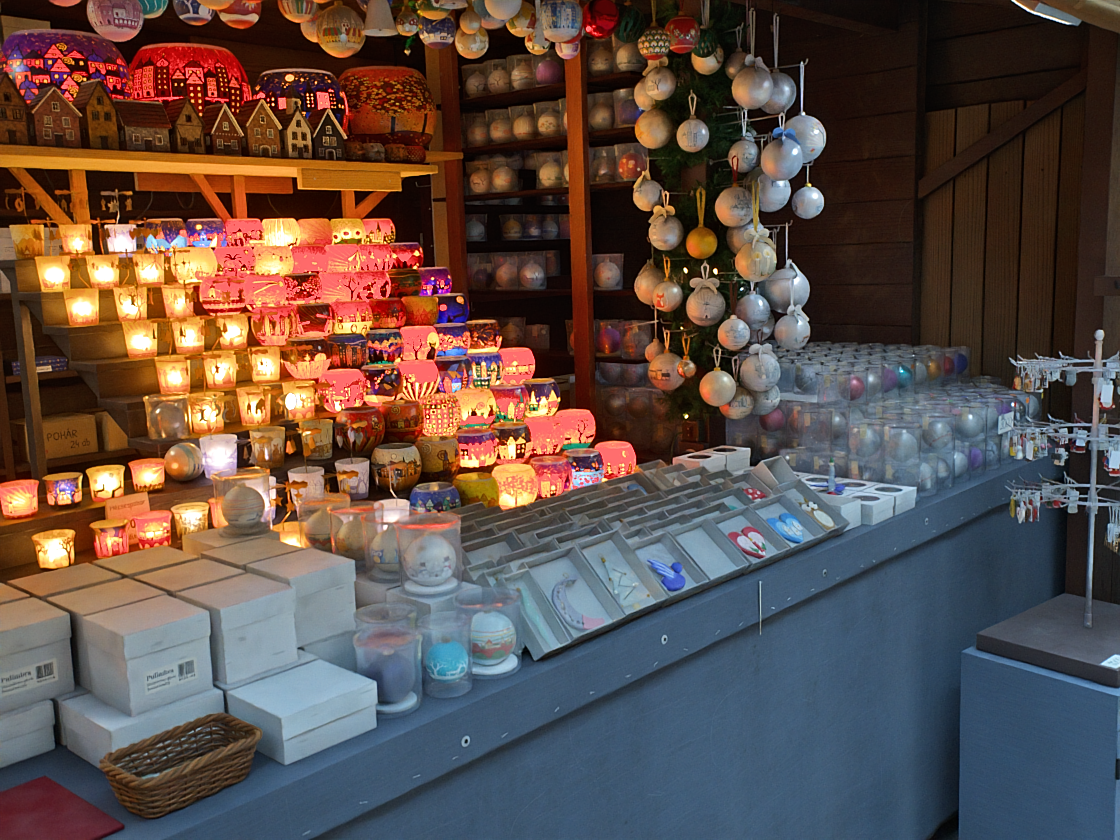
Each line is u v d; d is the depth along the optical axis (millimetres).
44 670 1400
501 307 4067
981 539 2779
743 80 2620
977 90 3453
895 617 2456
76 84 2545
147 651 1347
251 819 1256
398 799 1432
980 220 3419
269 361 2510
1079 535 3058
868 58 3545
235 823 1241
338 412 2442
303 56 4602
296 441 2407
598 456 2622
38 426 2667
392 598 1667
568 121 3200
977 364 3485
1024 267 3348
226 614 1418
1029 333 3364
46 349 3953
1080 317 2979
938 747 2694
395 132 3235
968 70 3464
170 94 2750
